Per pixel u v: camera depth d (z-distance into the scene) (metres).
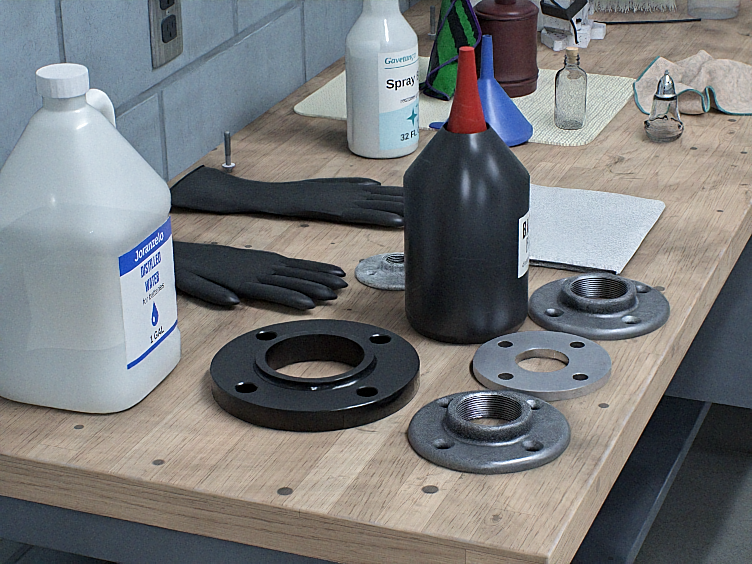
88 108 1.613
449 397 1.644
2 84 1.830
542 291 1.851
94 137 1.600
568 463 1.552
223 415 1.642
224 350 1.715
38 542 1.660
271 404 1.614
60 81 1.584
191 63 2.213
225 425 1.625
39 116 1.604
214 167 2.228
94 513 1.576
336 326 1.759
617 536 2.768
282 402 1.618
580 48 2.655
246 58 2.348
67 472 1.569
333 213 2.047
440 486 1.521
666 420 3.101
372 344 1.721
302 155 2.261
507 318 1.764
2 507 1.660
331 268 1.902
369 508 1.491
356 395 1.627
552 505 1.490
